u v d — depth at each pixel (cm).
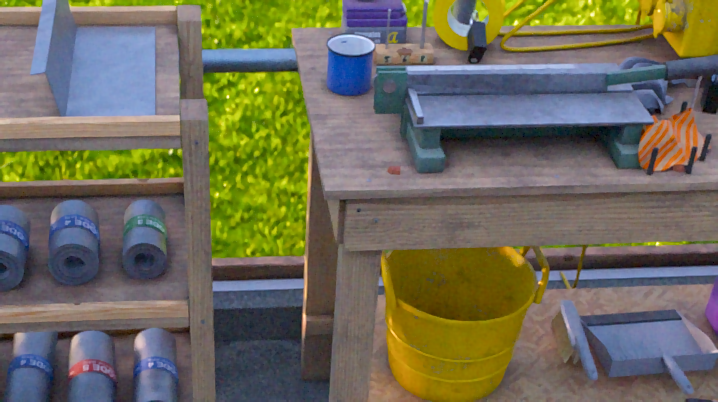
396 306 224.7
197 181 192.8
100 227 233.0
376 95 187.1
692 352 245.8
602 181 184.7
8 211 219.1
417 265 244.8
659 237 194.4
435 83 187.5
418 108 181.8
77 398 235.3
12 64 203.6
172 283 219.6
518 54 218.4
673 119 197.9
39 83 198.7
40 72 180.9
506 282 242.3
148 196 242.3
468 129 192.9
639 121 184.6
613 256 287.2
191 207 196.1
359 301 199.9
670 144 187.4
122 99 194.9
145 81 200.1
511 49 218.4
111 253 226.3
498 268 242.7
